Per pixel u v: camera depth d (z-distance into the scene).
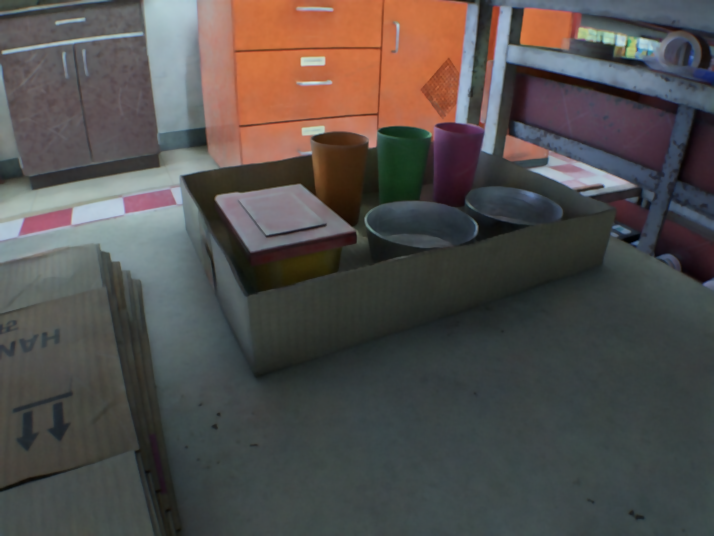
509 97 0.771
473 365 0.352
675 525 0.231
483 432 0.296
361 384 0.332
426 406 0.315
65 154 1.830
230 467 0.266
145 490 0.210
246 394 0.318
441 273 0.375
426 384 0.333
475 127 0.593
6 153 1.964
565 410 0.312
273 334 0.322
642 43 3.232
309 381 0.332
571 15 1.966
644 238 0.616
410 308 0.377
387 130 0.564
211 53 1.740
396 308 0.369
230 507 0.243
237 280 0.316
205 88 1.971
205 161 2.203
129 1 1.678
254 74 1.501
